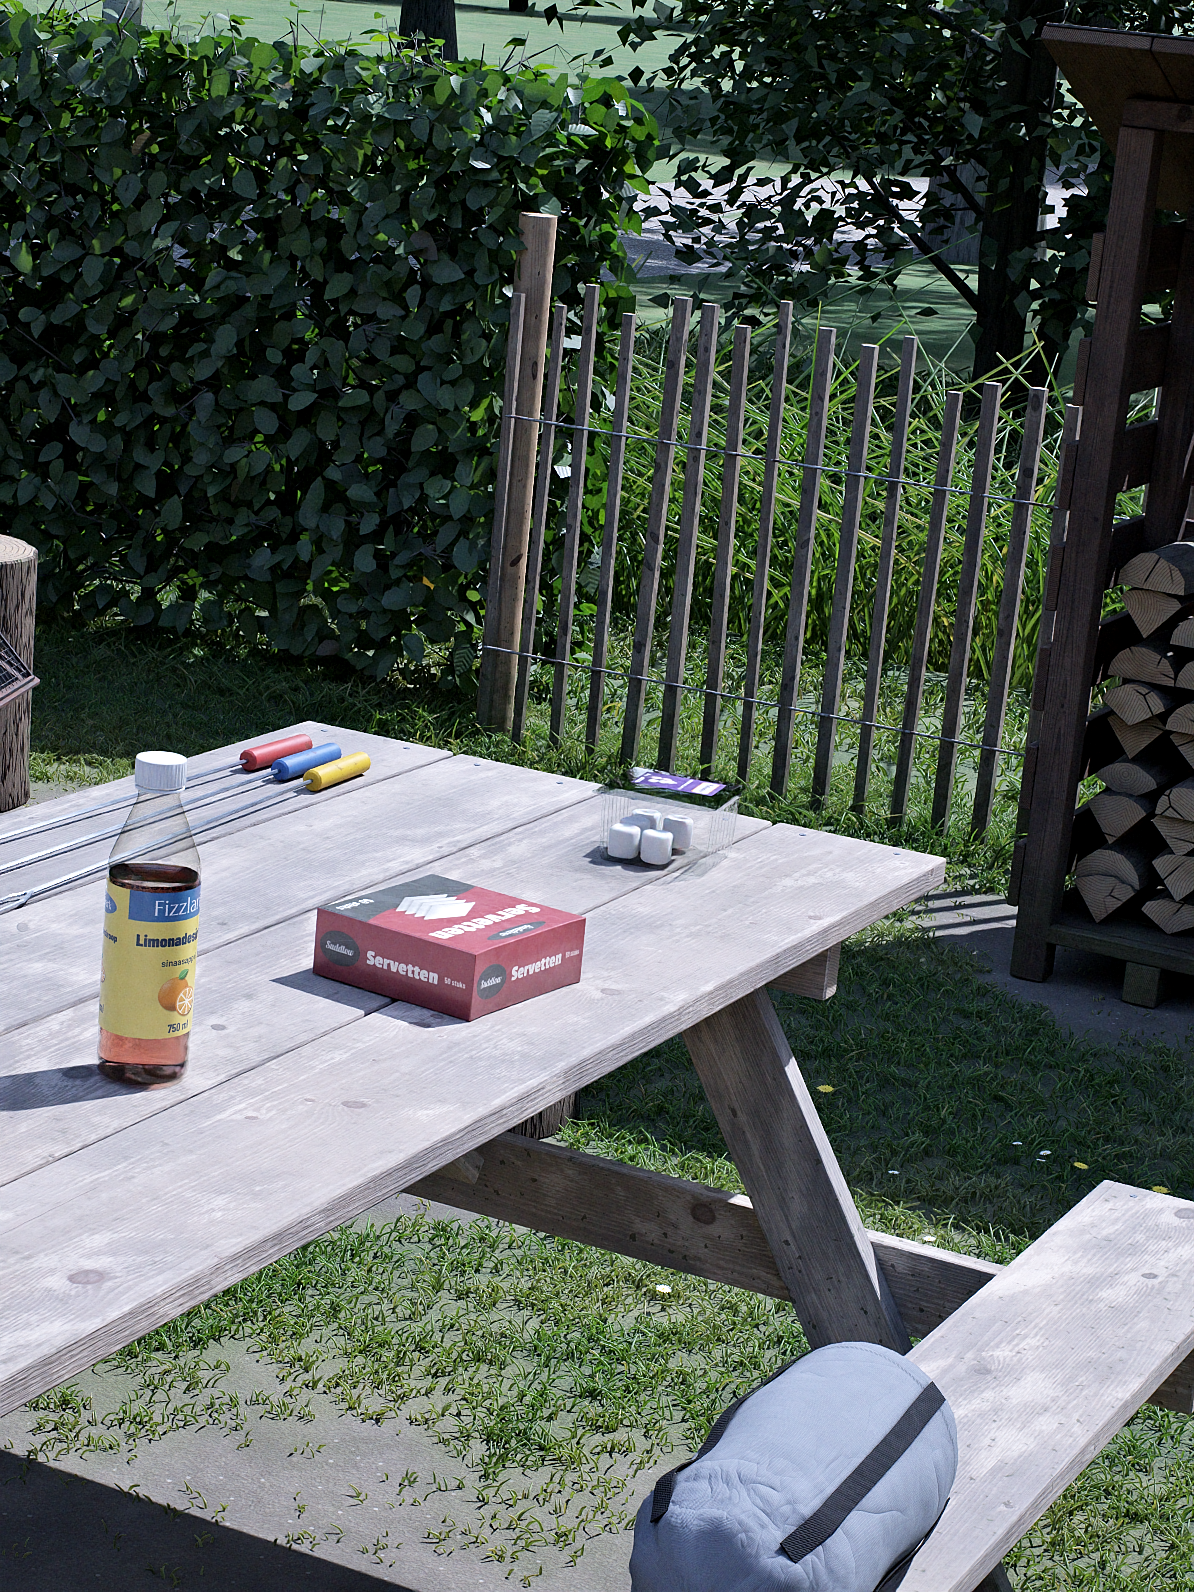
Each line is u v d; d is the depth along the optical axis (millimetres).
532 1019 2833
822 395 6447
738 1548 2318
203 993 2822
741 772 6684
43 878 3100
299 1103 2583
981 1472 2754
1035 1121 4934
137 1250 2276
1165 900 5628
